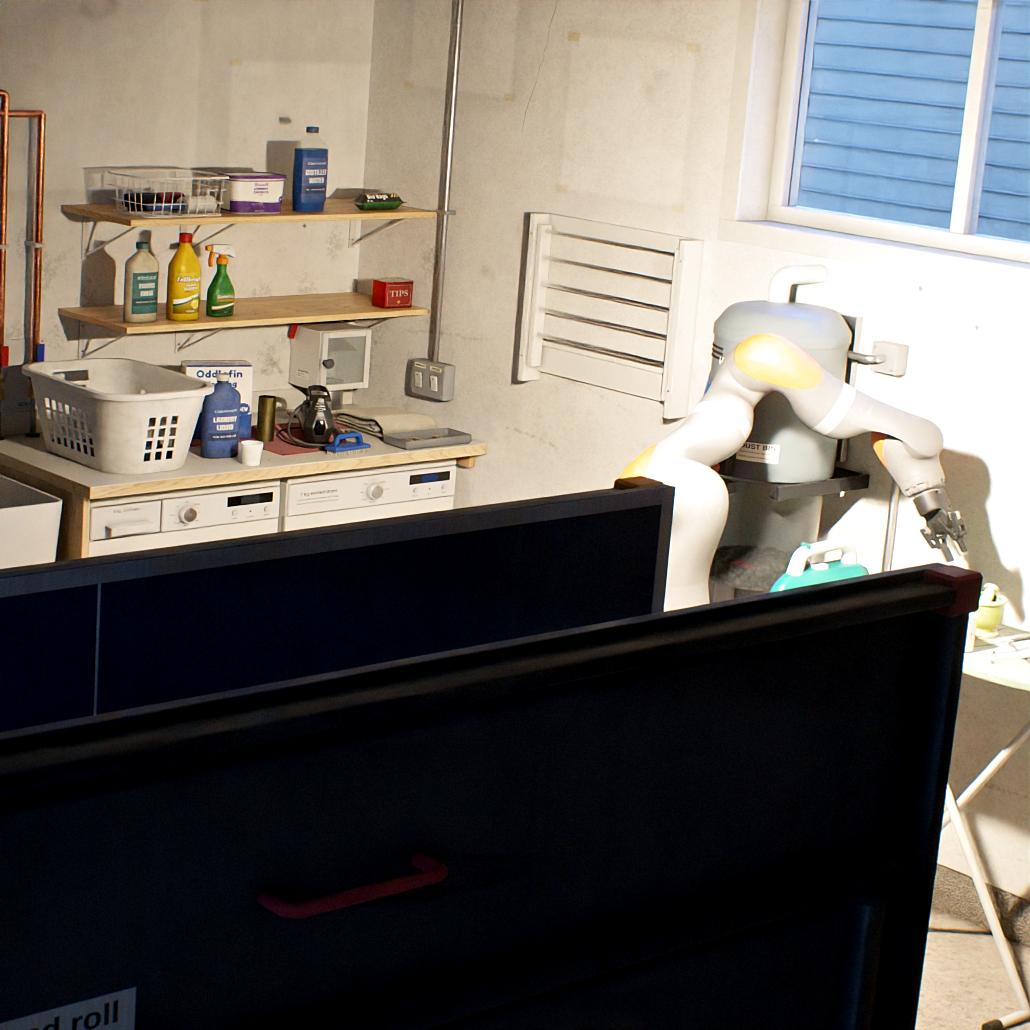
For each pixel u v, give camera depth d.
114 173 6.345
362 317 6.795
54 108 6.399
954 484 5.540
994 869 5.572
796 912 2.343
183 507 6.258
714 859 2.288
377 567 2.449
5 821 1.746
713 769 2.255
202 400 6.205
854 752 2.391
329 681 1.917
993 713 5.525
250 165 6.855
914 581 2.381
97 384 6.512
